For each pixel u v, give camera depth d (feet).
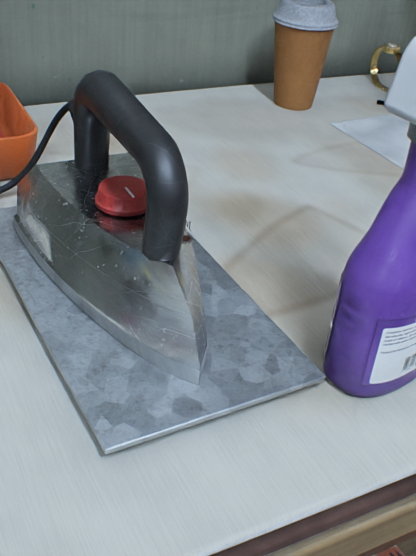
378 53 3.199
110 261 1.506
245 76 3.111
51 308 1.608
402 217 1.331
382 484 1.335
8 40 2.569
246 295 1.714
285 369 1.505
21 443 1.328
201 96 2.910
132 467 1.305
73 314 1.597
